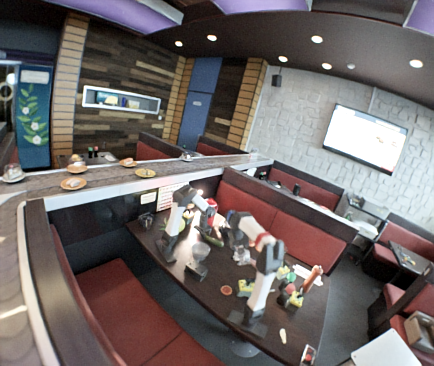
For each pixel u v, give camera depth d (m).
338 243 1.307
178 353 0.673
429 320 0.687
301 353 0.556
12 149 1.142
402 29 0.818
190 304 1.389
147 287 1.428
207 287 0.856
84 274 0.918
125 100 3.748
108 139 3.467
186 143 4.521
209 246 1.179
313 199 3.026
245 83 3.321
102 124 3.219
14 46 1.687
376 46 1.264
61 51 1.921
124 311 0.804
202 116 4.093
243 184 1.840
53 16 1.703
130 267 1.367
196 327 1.191
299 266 1.158
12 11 1.176
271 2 1.051
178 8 1.782
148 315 0.833
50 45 2.265
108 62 2.741
